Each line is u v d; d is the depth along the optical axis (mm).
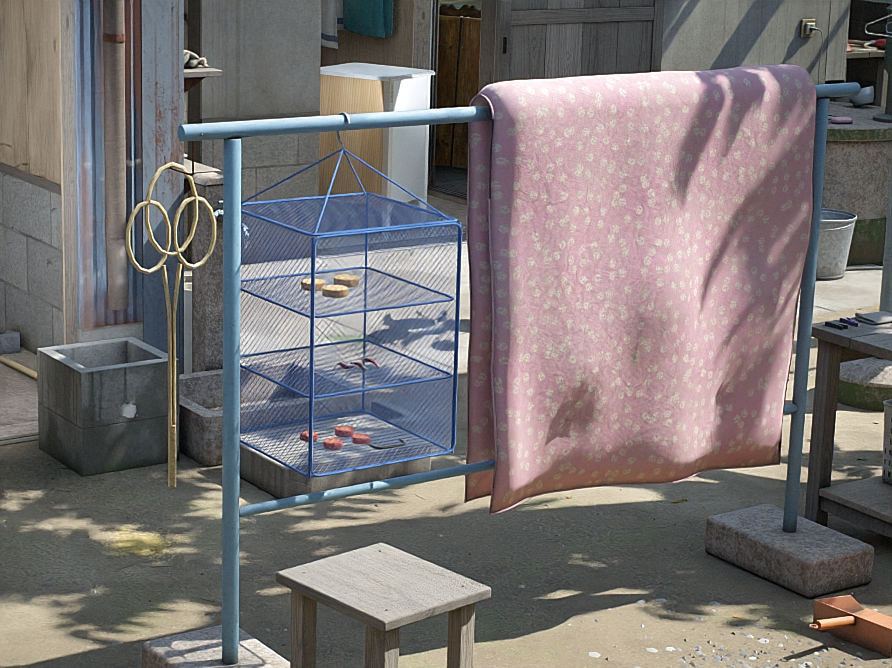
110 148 5785
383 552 3718
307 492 5406
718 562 5032
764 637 4568
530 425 4300
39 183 6587
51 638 4437
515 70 8805
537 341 4267
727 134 4468
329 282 3824
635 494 5532
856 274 8444
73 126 5794
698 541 5178
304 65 8225
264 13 8065
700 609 4722
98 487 5449
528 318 4235
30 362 6677
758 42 9646
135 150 5905
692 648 4493
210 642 4192
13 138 6730
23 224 6742
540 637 4528
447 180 10384
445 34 10448
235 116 8092
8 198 6823
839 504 5209
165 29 5862
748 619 4670
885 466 5300
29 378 6486
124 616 4572
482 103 4182
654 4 9169
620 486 5596
